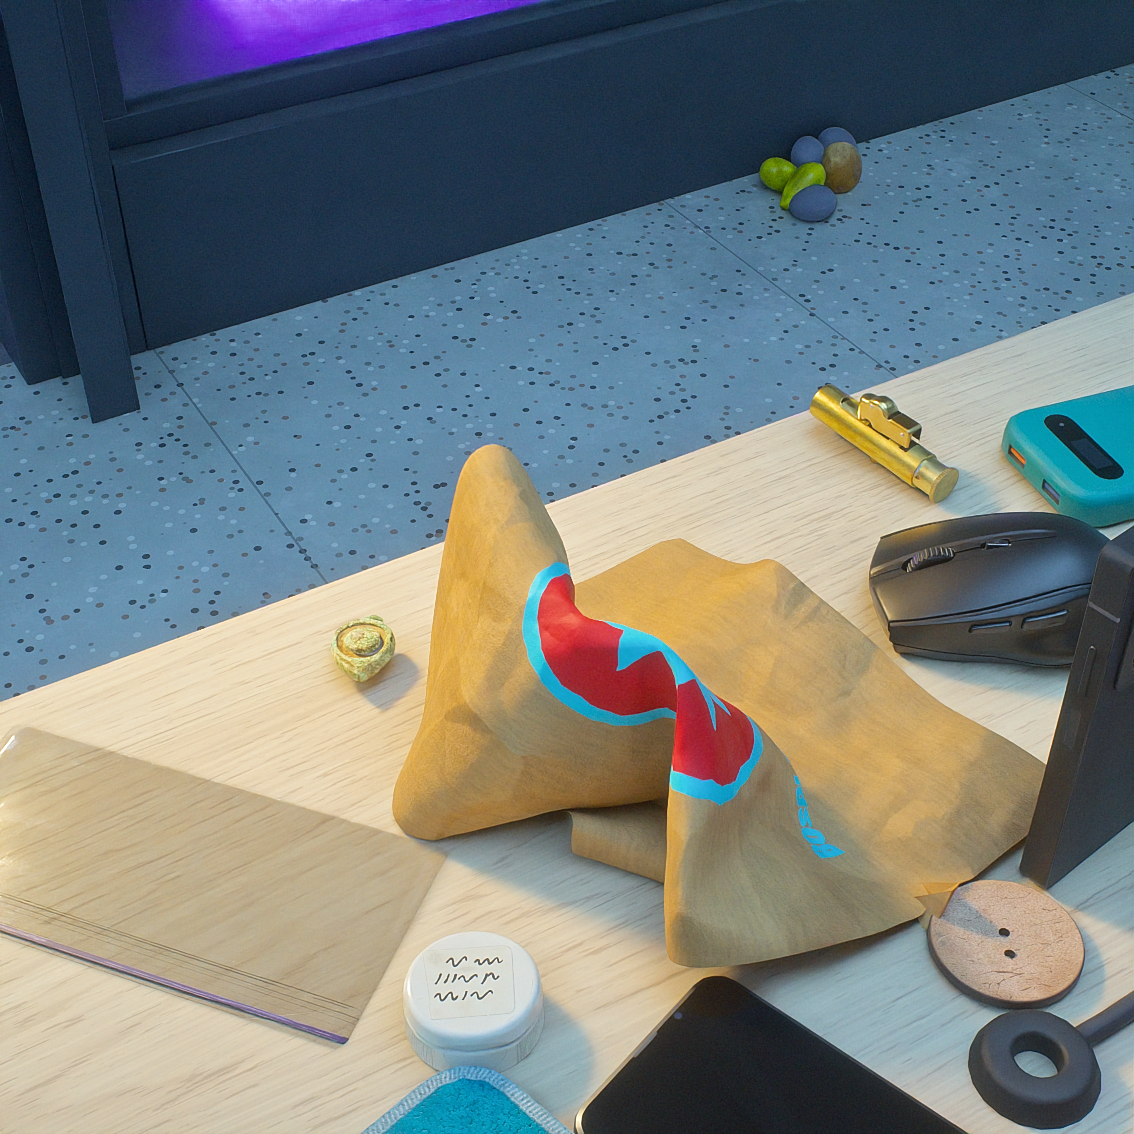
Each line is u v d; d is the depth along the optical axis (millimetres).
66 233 2217
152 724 612
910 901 541
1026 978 521
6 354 2536
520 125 2654
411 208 2637
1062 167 2977
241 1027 514
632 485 718
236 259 2529
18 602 2109
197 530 2216
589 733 528
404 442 2363
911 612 626
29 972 530
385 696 622
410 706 618
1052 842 537
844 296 2652
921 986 524
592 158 2761
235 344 2555
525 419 2403
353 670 616
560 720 525
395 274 2691
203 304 2543
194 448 2354
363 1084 499
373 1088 498
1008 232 2803
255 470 2315
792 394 2448
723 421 2398
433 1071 502
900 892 545
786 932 511
